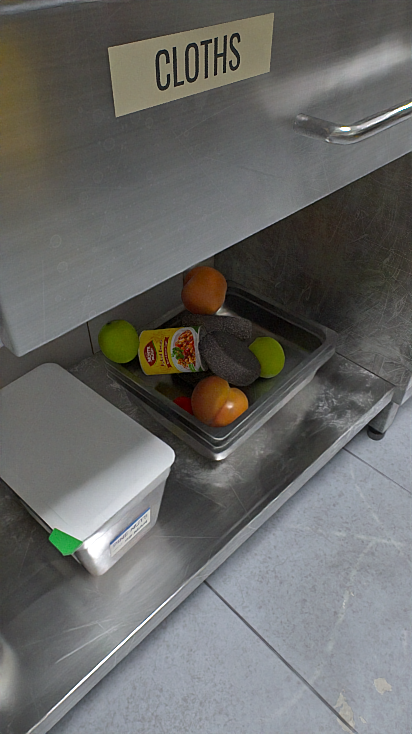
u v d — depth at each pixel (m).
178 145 0.277
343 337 0.994
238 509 0.774
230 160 0.312
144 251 0.299
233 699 0.762
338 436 0.874
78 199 0.250
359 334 0.962
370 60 0.361
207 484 0.806
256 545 0.937
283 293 1.054
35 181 0.230
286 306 1.066
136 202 0.277
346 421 0.898
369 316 0.924
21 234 0.238
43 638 0.644
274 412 0.892
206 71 0.265
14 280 0.248
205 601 0.865
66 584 0.692
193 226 0.318
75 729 0.736
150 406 0.836
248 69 0.285
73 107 0.225
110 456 0.654
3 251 0.236
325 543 0.940
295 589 0.879
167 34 0.240
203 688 0.773
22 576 0.700
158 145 0.268
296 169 0.364
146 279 0.312
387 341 0.923
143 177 0.272
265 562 0.913
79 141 0.235
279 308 0.967
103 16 0.215
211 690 0.771
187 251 0.326
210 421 0.794
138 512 0.702
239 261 1.103
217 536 0.742
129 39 0.228
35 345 0.277
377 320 0.916
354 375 0.980
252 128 0.311
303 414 0.910
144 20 0.228
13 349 0.271
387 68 0.381
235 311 1.045
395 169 0.757
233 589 0.879
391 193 0.780
